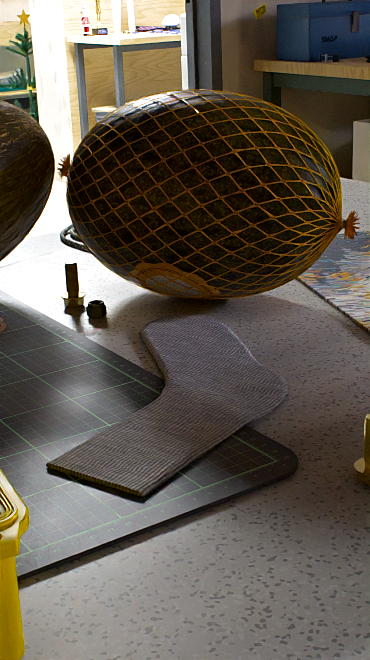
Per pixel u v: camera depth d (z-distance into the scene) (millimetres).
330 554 462
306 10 2994
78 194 797
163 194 740
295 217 737
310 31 3006
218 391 639
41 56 5436
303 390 645
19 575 450
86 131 5293
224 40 3171
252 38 3230
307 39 3018
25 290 882
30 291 879
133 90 5475
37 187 831
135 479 526
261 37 3249
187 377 663
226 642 404
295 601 428
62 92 5322
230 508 506
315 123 3474
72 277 824
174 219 740
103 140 780
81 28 5204
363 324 751
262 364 691
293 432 587
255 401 623
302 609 423
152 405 617
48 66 5393
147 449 559
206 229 737
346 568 451
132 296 853
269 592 436
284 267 766
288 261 759
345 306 794
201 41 3173
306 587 438
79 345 734
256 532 483
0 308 826
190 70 3259
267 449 560
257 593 435
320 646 399
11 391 656
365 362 687
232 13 3161
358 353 704
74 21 5172
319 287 844
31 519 497
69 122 5331
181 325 766
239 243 739
